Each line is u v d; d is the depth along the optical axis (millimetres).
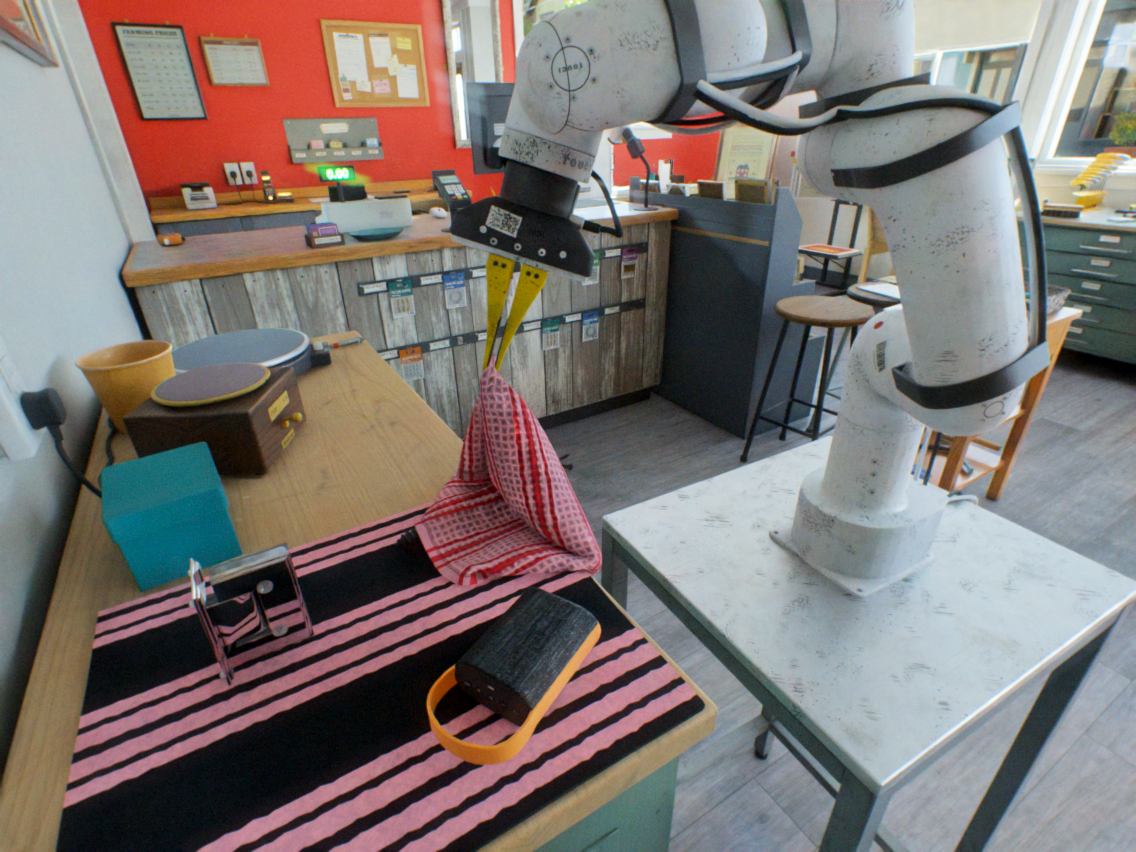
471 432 605
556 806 362
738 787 1209
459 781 373
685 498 774
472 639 478
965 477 1938
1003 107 357
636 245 2459
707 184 2363
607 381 2685
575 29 366
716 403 2625
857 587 611
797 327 2419
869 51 416
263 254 1780
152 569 542
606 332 2569
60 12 2508
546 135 430
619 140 2464
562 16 370
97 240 1453
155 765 389
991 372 426
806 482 665
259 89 3312
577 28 366
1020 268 401
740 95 432
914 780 1212
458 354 2236
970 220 375
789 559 660
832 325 1924
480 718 413
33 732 417
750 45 375
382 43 3520
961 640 551
